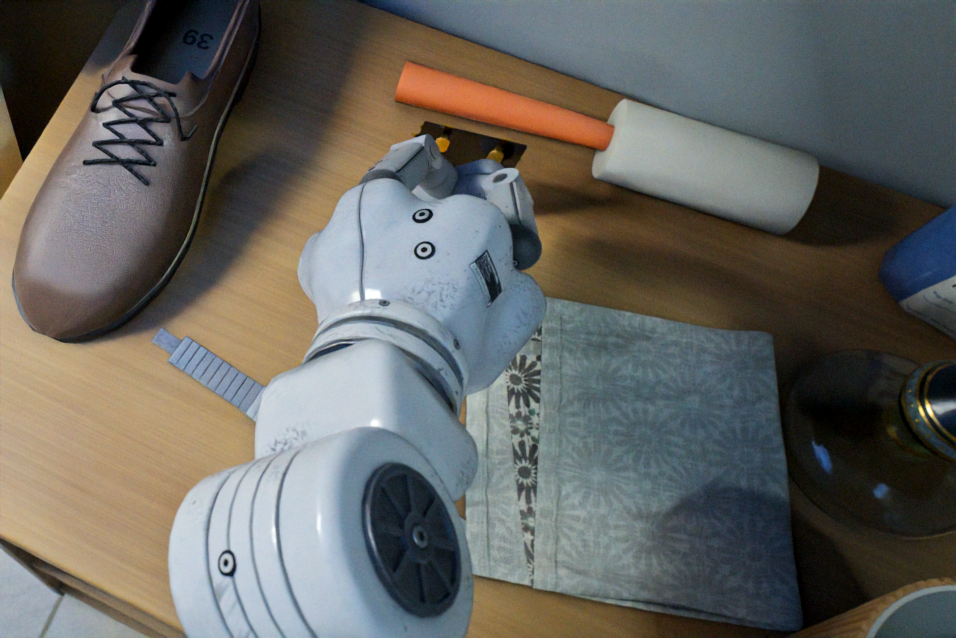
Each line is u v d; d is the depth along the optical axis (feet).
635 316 1.761
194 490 1.076
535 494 1.620
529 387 1.703
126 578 1.590
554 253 1.830
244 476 1.030
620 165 1.791
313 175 1.922
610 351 1.727
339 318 1.235
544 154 1.928
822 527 1.593
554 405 1.684
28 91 3.370
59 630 4.190
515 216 1.360
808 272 1.797
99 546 1.614
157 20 2.002
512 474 1.640
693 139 1.759
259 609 0.935
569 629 1.535
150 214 1.722
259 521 0.953
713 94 1.968
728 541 1.569
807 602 1.543
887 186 1.961
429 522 0.974
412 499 0.964
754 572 1.537
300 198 1.900
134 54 1.916
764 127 1.979
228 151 1.953
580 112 1.970
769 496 1.585
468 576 0.987
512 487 1.630
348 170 1.925
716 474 1.622
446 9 2.113
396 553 0.920
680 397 1.684
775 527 1.560
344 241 1.315
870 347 1.729
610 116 1.902
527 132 1.895
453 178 1.545
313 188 1.909
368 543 0.903
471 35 2.144
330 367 1.137
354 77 2.026
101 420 1.711
